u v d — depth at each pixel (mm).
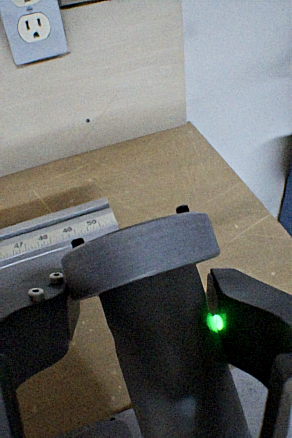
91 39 445
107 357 319
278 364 59
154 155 527
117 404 288
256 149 683
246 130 645
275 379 60
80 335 336
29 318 98
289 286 353
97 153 544
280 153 711
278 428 57
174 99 541
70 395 296
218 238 405
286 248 386
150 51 481
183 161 511
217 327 112
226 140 644
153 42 474
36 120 489
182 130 568
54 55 442
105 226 371
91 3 417
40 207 470
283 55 569
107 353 321
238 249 392
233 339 106
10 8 352
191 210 440
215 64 541
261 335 99
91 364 315
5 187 507
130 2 431
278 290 108
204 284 364
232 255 387
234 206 439
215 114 601
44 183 505
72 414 285
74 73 466
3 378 56
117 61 475
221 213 432
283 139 689
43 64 445
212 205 443
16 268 364
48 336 104
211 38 512
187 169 497
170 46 485
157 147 540
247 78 576
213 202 447
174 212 441
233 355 107
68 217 390
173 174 492
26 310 97
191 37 501
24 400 295
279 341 93
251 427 263
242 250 390
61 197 480
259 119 639
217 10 487
